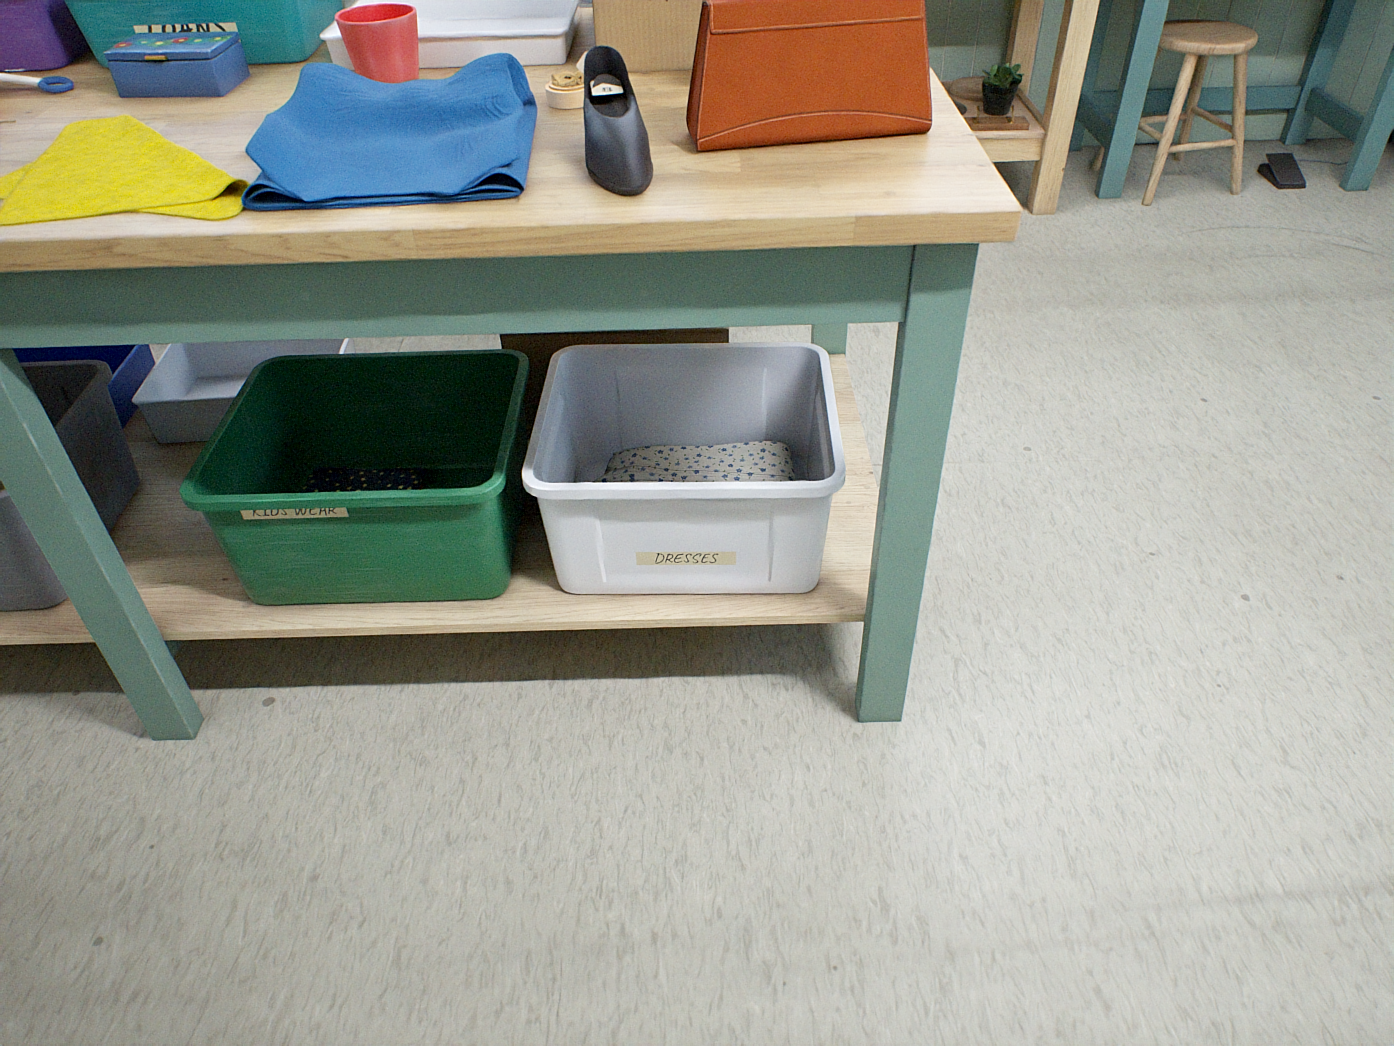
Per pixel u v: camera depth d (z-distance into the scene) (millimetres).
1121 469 2113
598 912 1384
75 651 1791
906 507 1337
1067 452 2164
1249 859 1418
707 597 1565
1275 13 3273
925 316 1157
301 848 1474
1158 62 3365
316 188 1098
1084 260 2859
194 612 1571
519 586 1596
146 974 1335
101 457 1703
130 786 1566
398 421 1777
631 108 1134
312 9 1541
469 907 1395
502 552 1530
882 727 1613
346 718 1658
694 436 1795
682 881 1416
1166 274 2779
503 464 1456
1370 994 1271
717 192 1099
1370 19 3287
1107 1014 1261
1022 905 1375
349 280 1128
